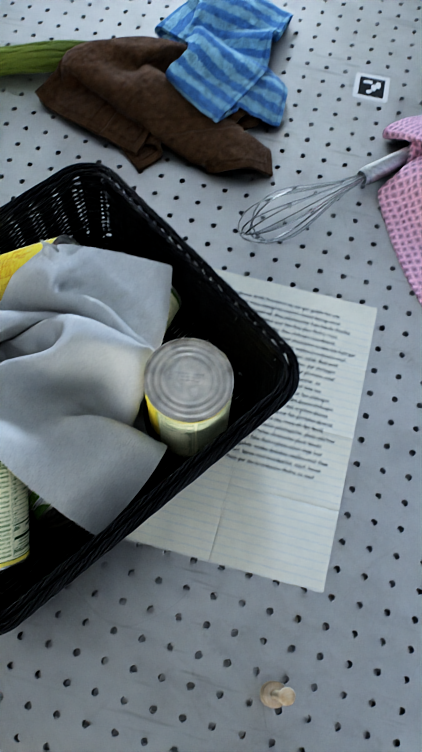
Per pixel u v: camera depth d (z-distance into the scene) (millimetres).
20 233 675
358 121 825
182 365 569
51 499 529
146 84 781
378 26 896
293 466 647
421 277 733
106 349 562
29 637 578
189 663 574
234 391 665
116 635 581
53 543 603
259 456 650
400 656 580
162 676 580
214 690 566
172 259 656
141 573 603
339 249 748
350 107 834
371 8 910
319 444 656
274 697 522
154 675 569
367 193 781
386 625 591
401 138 786
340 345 700
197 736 551
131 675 569
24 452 518
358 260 743
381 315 716
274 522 625
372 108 835
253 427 568
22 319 584
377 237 756
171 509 627
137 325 613
